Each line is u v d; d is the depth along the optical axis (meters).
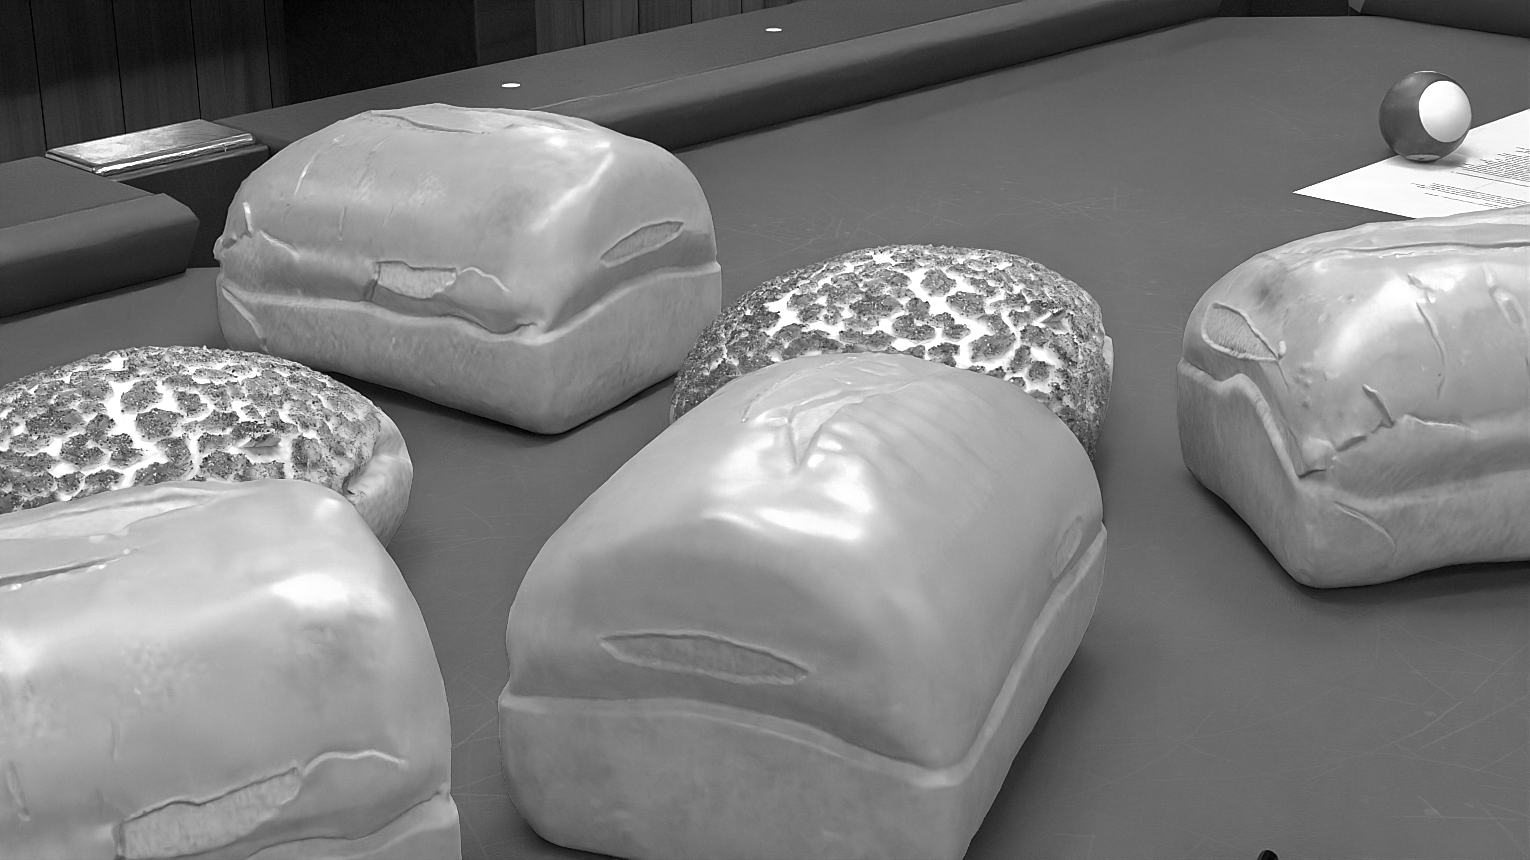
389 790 0.635
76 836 0.600
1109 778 0.770
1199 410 0.977
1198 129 1.591
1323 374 0.873
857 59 1.622
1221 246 1.334
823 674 0.665
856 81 1.630
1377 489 0.876
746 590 0.667
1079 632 0.818
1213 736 0.797
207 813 0.616
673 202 1.085
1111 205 1.415
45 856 0.597
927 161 1.514
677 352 1.118
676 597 0.676
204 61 3.924
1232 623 0.878
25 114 3.713
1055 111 1.641
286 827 0.627
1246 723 0.805
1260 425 0.911
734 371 0.947
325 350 1.100
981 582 0.697
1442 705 0.817
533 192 1.035
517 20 3.580
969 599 0.686
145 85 3.855
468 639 0.868
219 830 0.618
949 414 0.754
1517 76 1.738
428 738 0.643
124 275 1.259
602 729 0.702
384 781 0.633
